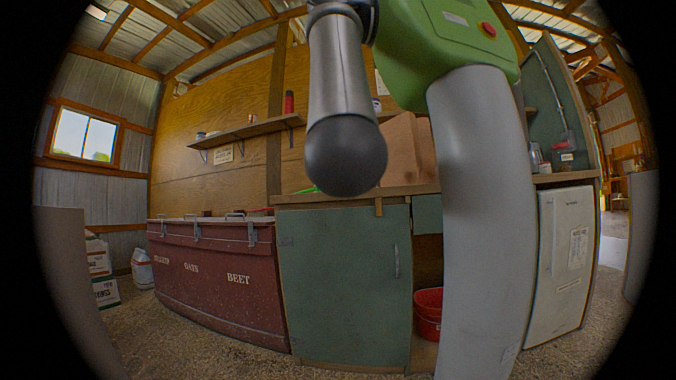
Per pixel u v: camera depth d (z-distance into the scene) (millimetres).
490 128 205
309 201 760
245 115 1622
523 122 448
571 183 667
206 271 928
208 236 937
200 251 947
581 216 507
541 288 532
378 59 336
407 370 628
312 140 180
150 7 866
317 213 749
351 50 223
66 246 231
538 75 799
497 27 241
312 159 179
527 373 392
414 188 681
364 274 692
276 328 811
